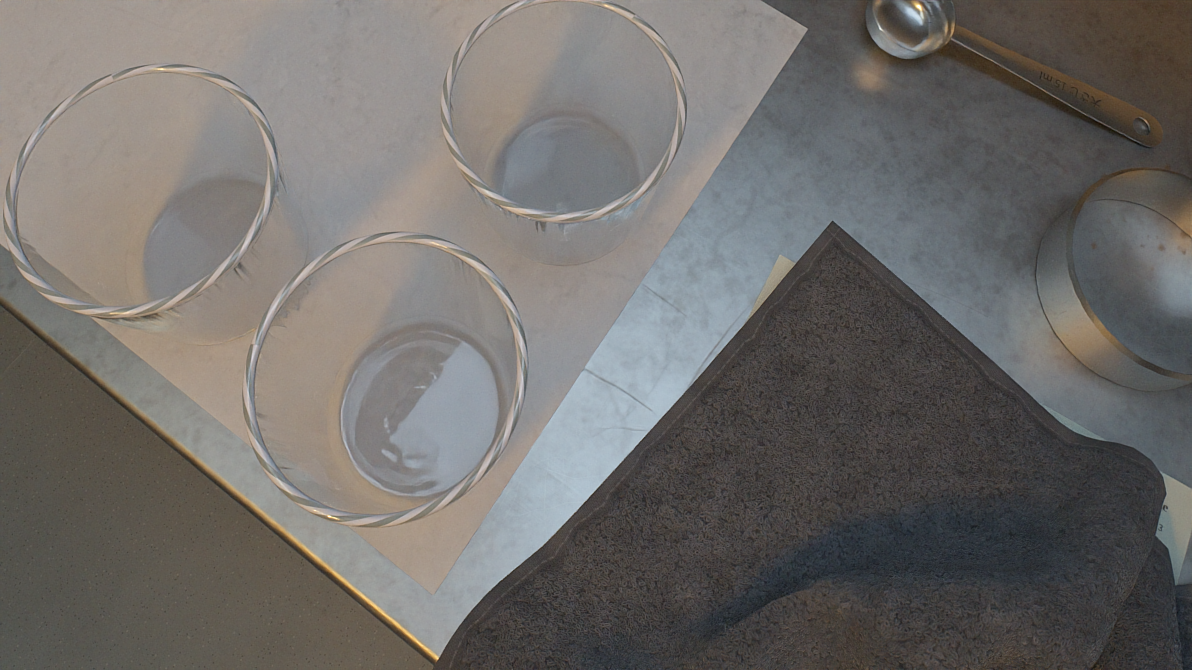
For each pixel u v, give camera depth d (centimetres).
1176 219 44.2
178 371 39.5
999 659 32.3
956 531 37.3
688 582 36.7
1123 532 34.7
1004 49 46.4
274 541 112.3
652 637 35.6
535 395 39.8
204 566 110.9
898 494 38.4
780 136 45.4
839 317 41.3
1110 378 41.0
